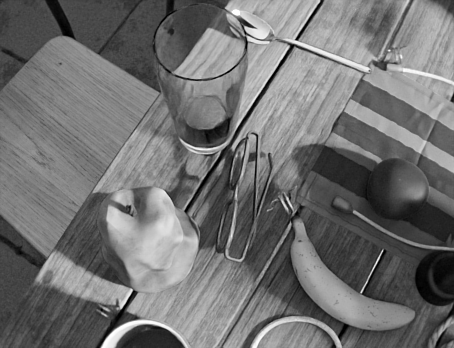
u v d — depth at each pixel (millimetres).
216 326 496
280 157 553
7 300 1212
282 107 572
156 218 415
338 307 465
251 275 512
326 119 568
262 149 556
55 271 510
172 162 550
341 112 571
